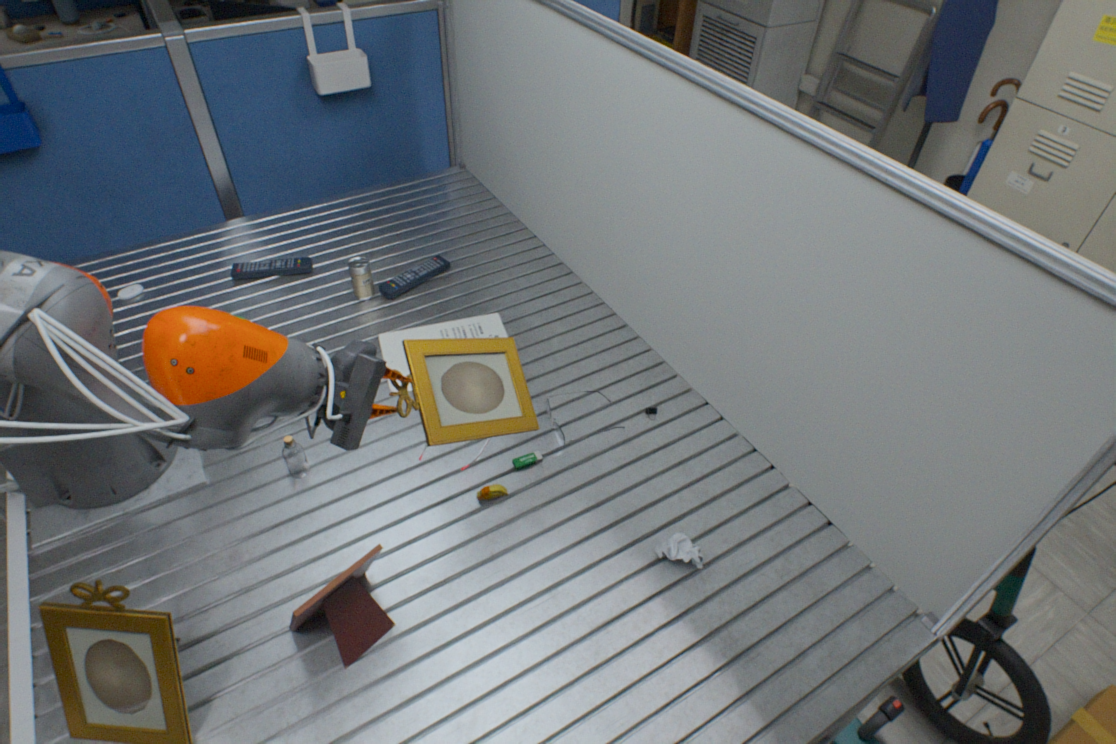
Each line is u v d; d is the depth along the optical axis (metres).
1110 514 2.143
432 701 0.993
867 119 3.297
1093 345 0.754
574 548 1.192
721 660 1.053
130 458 1.206
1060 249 0.748
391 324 1.626
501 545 1.192
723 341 1.348
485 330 1.618
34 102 1.644
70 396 0.696
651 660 1.050
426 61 2.097
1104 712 1.615
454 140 2.177
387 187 2.117
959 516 0.995
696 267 1.342
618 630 1.084
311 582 1.126
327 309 1.661
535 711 0.988
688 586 1.145
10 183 1.722
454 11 1.896
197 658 1.026
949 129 2.958
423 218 1.988
